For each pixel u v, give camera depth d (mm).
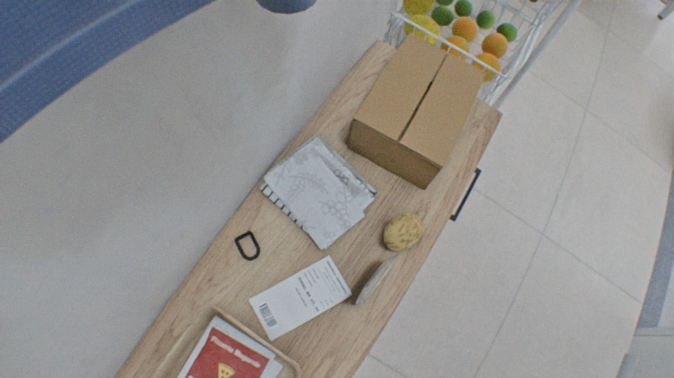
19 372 283
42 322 290
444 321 1011
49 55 103
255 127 509
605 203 1183
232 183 547
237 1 313
